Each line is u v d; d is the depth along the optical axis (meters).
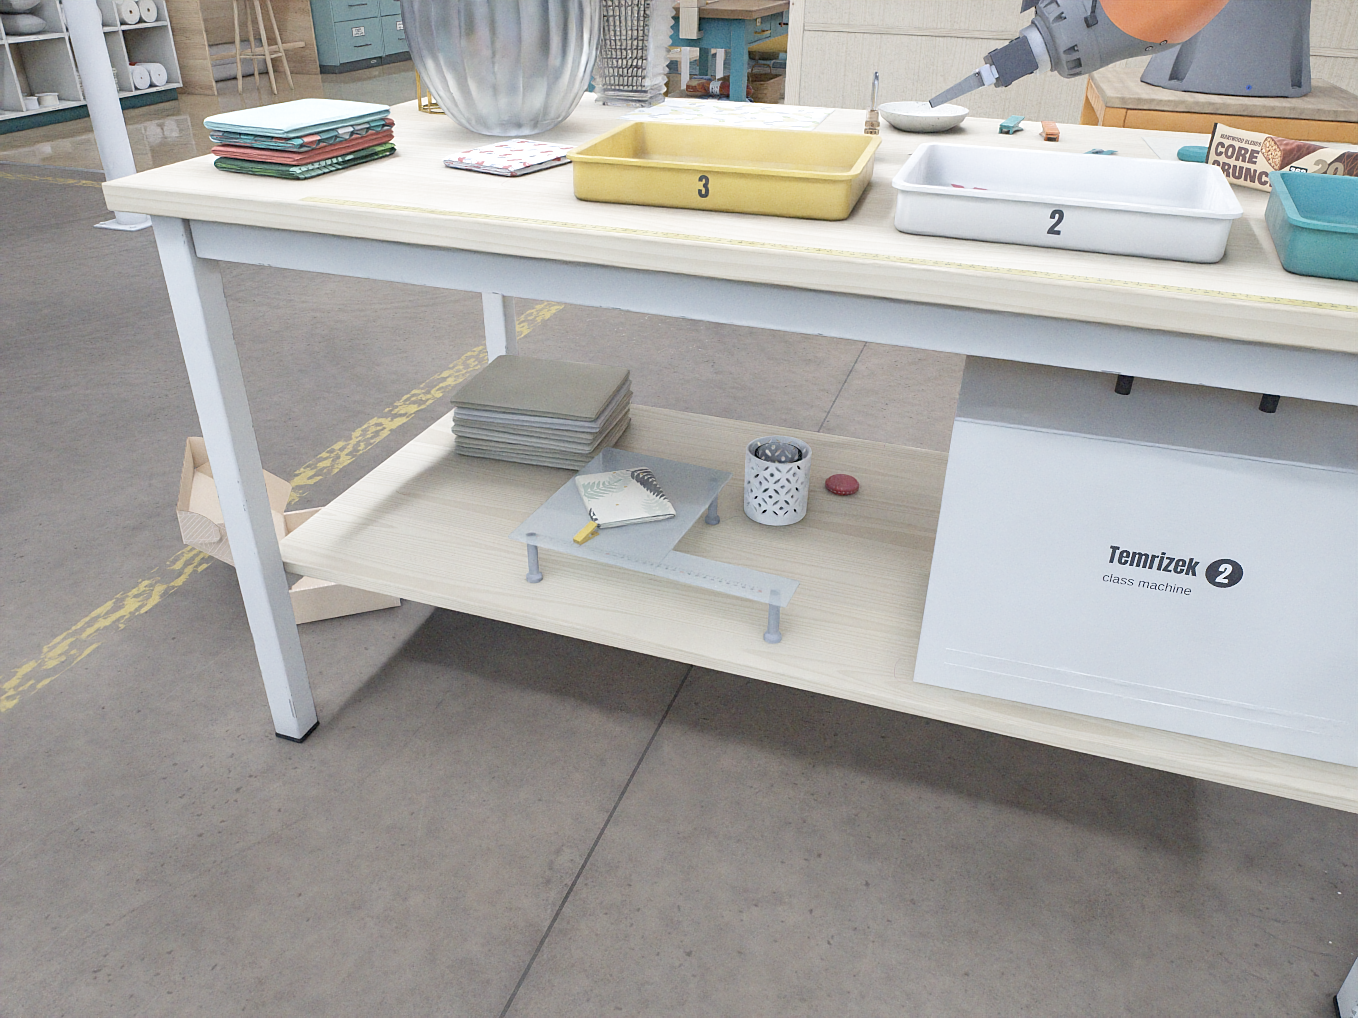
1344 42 2.519
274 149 1.113
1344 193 0.971
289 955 1.186
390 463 1.638
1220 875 1.299
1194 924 1.235
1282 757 1.077
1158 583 1.033
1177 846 1.340
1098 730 1.112
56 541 1.965
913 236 0.928
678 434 1.740
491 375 1.690
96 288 3.303
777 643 1.241
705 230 0.938
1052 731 1.110
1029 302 0.830
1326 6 2.497
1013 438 1.006
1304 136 1.417
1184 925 1.233
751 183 0.972
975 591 1.100
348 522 1.478
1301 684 1.038
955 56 2.825
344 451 2.307
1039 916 1.244
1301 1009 1.136
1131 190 1.039
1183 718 1.098
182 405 2.517
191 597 1.809
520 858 1.315
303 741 1.496
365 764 1.457
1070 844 1.342
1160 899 1.267
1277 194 0.905
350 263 1.077
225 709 1.554
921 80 2.883
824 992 1.153
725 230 0.939
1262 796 1.418
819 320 0.936
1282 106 1.406
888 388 2.650
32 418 2.445
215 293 1.181
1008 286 0.829
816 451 1.690
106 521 2.032
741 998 1.146
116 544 1.958
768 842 1.342
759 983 1.162
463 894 1.265
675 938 1.213
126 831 1.344
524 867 1.302
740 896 1.267
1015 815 1.386
